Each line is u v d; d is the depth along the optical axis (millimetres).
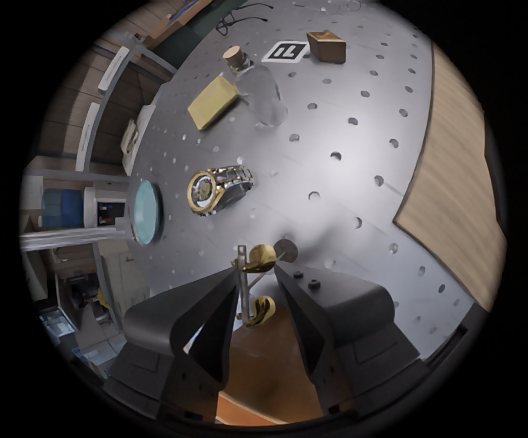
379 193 116
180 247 235
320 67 124
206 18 222
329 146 134
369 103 108
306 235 149
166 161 250
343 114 123
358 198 126
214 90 186
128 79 439
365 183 122
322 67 123
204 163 203
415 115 85
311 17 105
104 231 320
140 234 279
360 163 122
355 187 126
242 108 173
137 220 288
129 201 360
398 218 100
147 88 601
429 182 82
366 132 115
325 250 141
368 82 103
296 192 151
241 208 179
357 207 127
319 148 138
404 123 94
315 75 129
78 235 224
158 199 244
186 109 227
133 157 631
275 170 159
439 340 64
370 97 106
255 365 60
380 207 117
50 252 357
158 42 273
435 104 60
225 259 193
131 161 632
